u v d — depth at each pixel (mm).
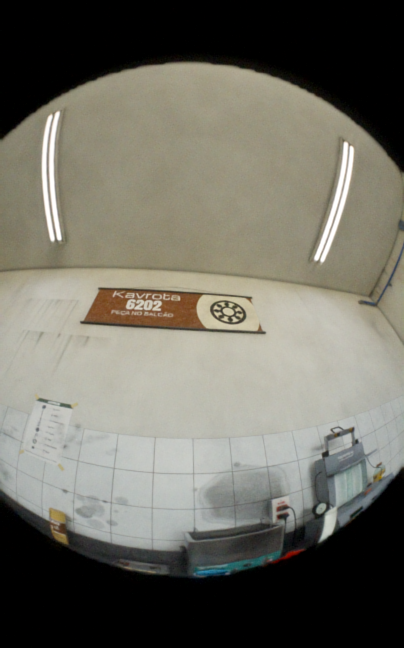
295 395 913
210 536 378
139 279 1546
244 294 1524
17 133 569
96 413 770
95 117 777
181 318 1251
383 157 631
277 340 1192
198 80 597
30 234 1349
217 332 1200
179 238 1491
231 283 1622
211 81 600
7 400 700
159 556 320
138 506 509
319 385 959
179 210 1340
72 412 751
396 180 762
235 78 540
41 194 1130
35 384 808
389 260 1456
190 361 1030
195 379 954
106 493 527
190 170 1139
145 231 1443
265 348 1137
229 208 1327
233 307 1379
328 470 509
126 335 1117
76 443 654
